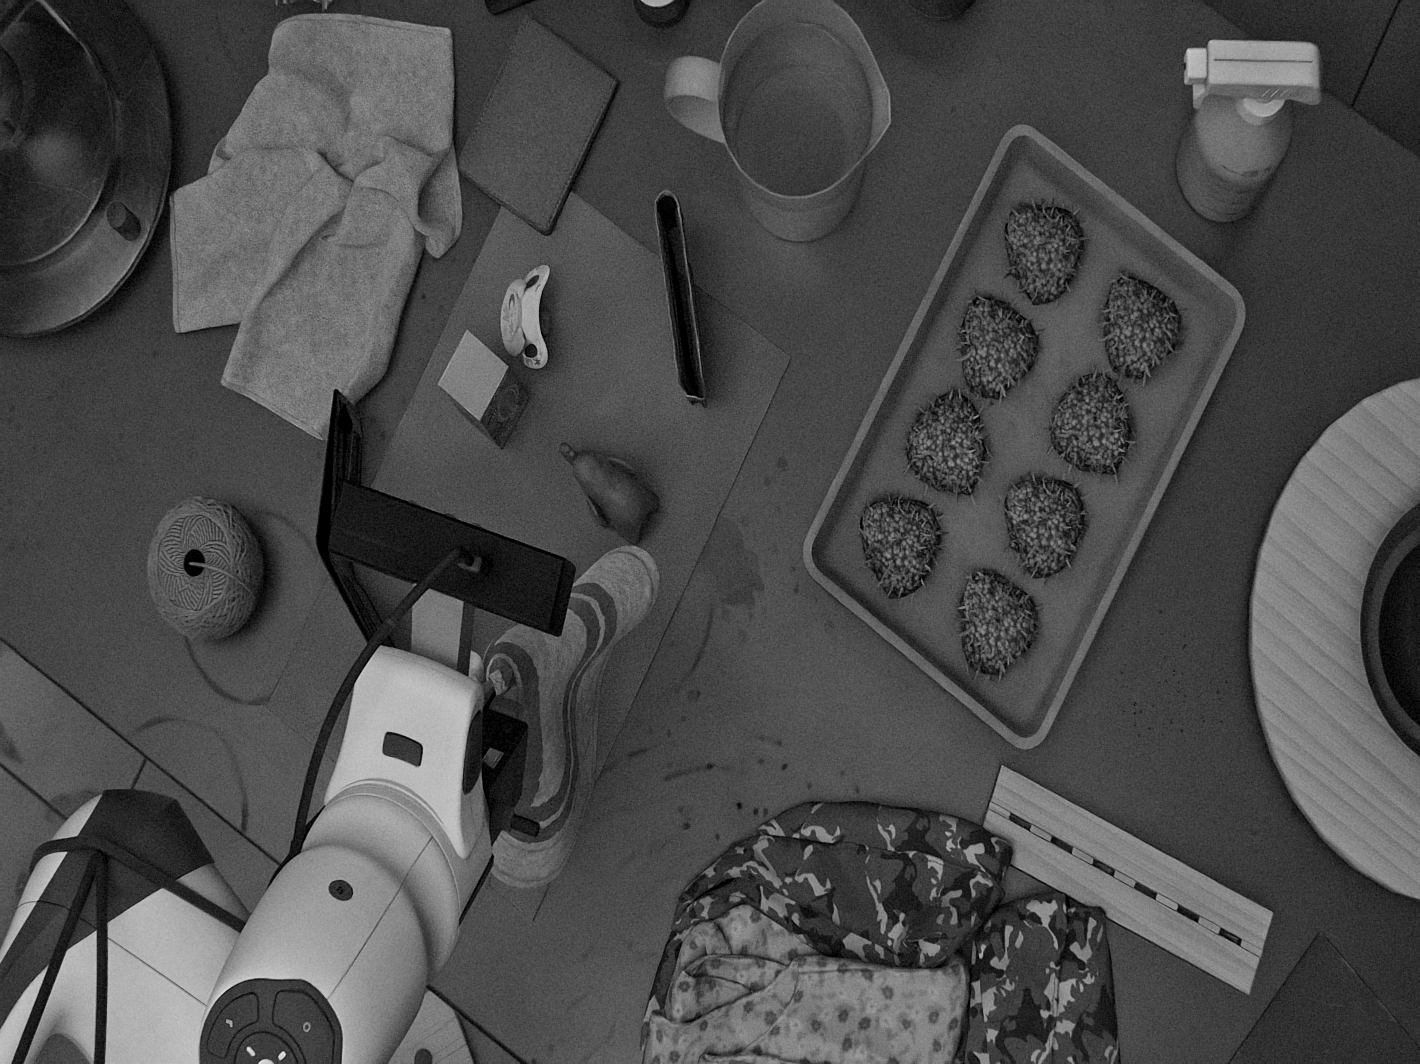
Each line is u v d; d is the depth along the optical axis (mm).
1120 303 1688
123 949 1100
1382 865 1631
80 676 1731
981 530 1703
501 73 1744
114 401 1750
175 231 1755
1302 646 1648
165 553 1666
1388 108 2607
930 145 1734
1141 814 1679
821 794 1693
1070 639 1688
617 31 1756
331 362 1741
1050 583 1696
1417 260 1706
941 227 1728
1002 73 1736
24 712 2628
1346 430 1661
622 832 1698
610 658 1708
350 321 1743
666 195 1650
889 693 1697
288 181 1743
